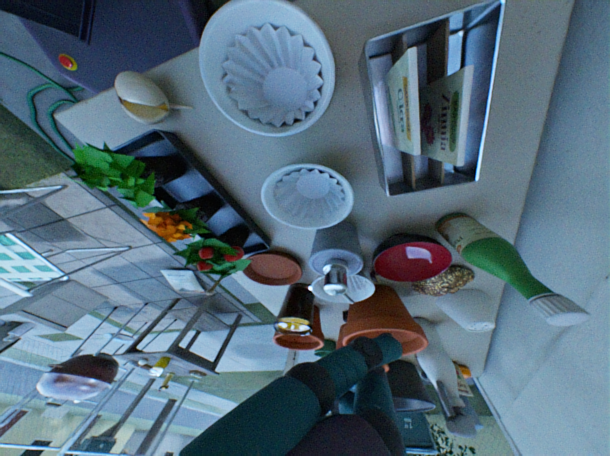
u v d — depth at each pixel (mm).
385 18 186
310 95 207
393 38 165
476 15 160
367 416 71
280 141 262
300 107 225
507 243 233
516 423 683
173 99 238
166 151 276
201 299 2002
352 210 326
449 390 400
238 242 325
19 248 1051
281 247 392
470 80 128
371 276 397
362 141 257
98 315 2387
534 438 592
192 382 4172
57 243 1566
